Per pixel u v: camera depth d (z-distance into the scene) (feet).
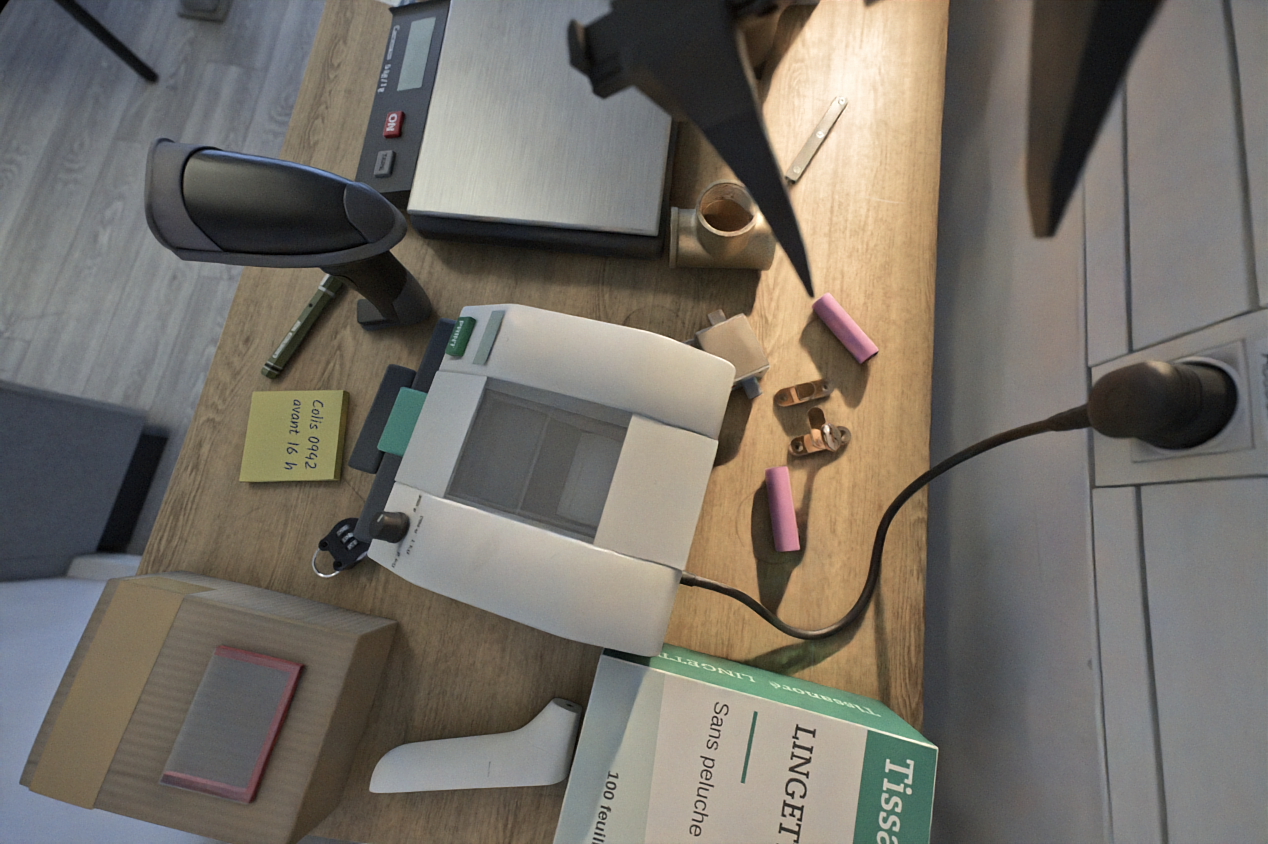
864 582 1.224
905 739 0.932
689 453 0.866
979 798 1.208
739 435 1.301
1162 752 0.673
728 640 1.200
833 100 1.504
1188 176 0.746
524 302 1.382
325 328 1.372
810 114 1.495
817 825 0.906
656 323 1.365
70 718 1.031
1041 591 1.095
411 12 1.478
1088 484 0.835
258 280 1.403
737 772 0.923
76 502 3.765
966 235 1.593
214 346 4.509
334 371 1.347
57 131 4.964
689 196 1.444
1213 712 0.622
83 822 1.363
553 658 1.196
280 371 1.342
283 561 1.248
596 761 0.929
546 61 1.361
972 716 1.262
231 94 5.040
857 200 1.436
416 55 1.430
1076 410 0.793
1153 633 0.700
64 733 1.025
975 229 1.547
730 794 0.916
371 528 0.861
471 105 1.335
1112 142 0.890
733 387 1.285
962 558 1.382
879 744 0.931
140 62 4.914
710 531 1.252
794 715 0.942
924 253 1.400
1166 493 0.706
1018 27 1.498
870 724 0.960
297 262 0.919
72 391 4.435
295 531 1.262
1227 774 0.601
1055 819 1.001
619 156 1.299
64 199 4.814
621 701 0.949
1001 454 1.281
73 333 4.543
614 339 0.881
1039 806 1.040
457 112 1.331
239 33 5.183
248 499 1.280
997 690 1.188
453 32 1.382
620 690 0.953
